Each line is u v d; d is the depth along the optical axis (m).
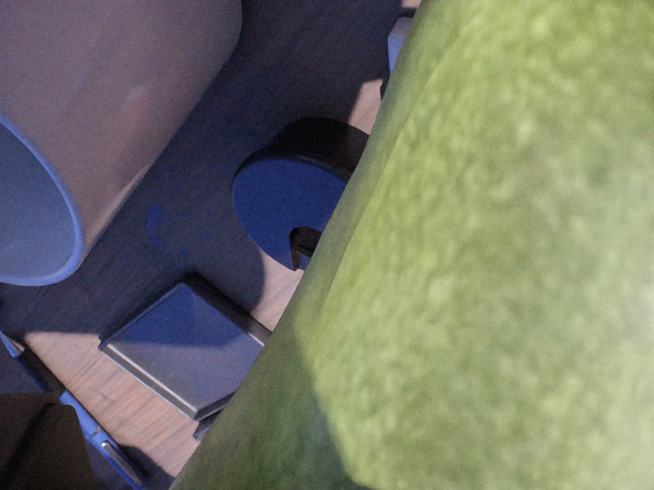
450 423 0.086
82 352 0.558
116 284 0.498
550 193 0.082
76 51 0.286
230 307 0.467
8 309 0.556
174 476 0.619
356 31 0.338
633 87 0.081
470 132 0.085
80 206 0.284
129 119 0.298
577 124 0.081
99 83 0.289
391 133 0.093
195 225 0.442
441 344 0.086
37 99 0.274
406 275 0.089
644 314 0.080
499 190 0.084
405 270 0.089
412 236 0.088
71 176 0.279
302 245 0.394
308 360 0.098
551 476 0.083
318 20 0.341
